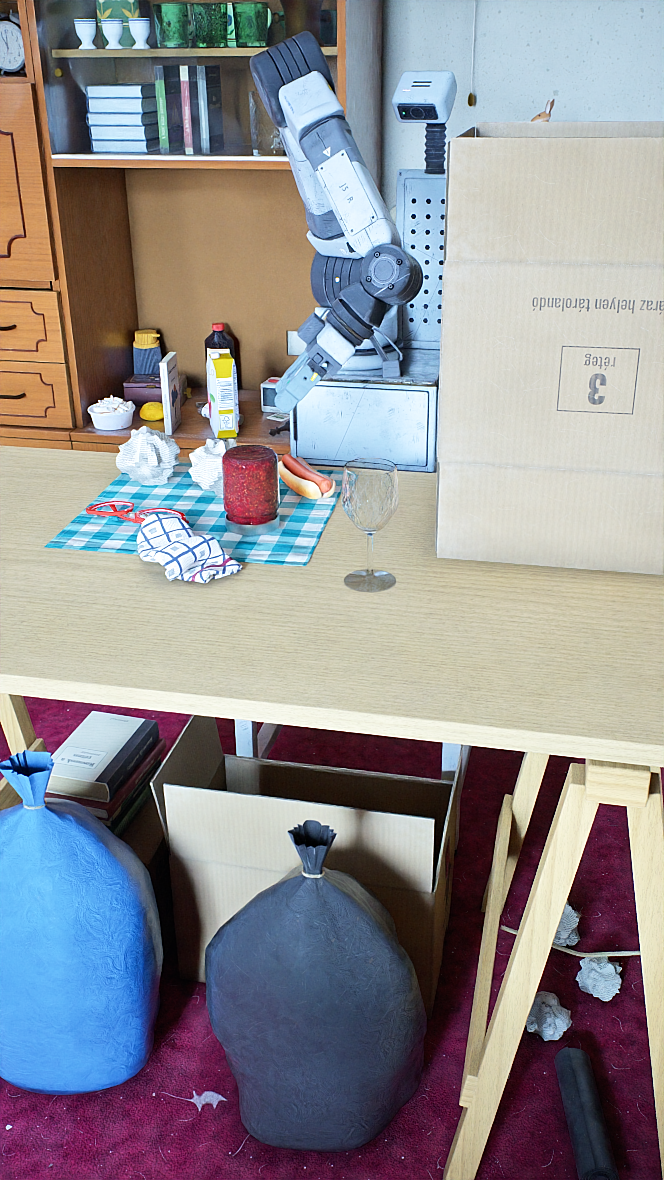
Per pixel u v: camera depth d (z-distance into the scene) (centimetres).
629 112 262.5
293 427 191.8
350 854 162.1
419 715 109.7
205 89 254.6
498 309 128.7
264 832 163.9
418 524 153.6
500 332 129.7
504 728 107.5
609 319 126.5
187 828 166.8
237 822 164.1
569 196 121.9
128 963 151.2
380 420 187.8
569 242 123.9
